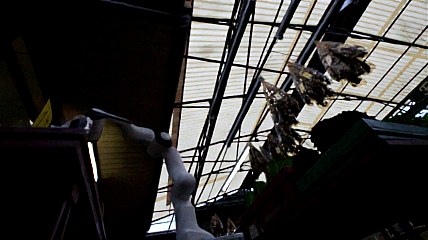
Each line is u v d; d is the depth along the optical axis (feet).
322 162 2.991
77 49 5.518
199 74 9.454
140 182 10.901
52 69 5.713
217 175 18.094
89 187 2.110
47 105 1.976
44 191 1.648
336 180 2.754
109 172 9.616
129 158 9.276
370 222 4.141
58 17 4.912
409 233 2.083
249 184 22.981
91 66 5.933
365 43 12.064
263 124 15.406
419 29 11.465
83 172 1.829
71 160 1.651
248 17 4.876
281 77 12.293
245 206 5.390
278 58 11.058
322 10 10.037
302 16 9.775
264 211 4.313
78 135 1.660
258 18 8.760
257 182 4.762
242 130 14.566
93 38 5.430
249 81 11.324
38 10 4.721
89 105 6.821
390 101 14.787
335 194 3.017
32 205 1.663
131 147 8.796
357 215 4.320
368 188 3.180
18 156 1.499
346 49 4.014
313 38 5.879
